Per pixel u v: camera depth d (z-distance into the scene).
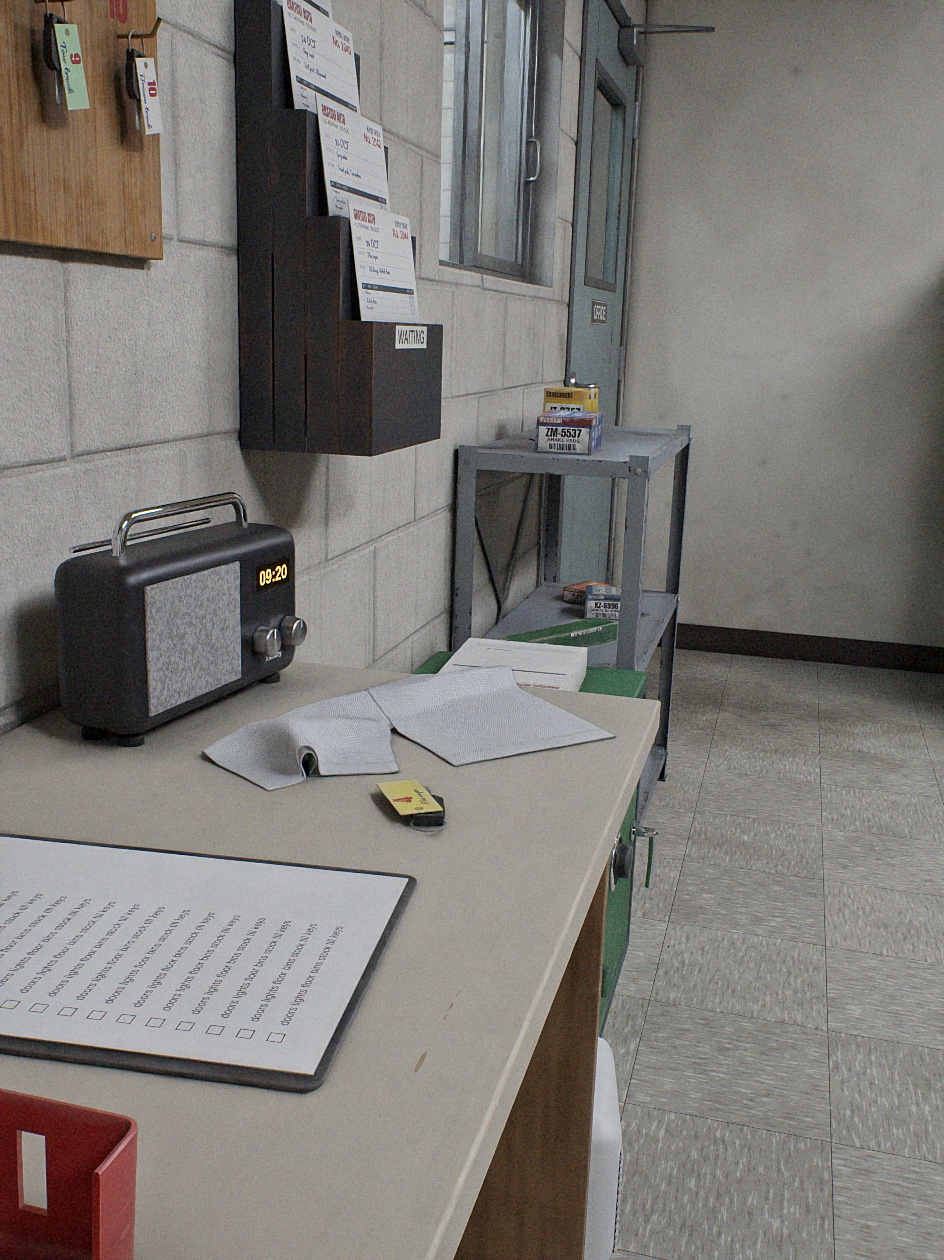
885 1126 1.801
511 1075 0.579
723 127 4.075
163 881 0.744
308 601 1.647
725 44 4.017
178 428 1.259
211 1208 0.477
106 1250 0.413
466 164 2.510
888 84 3.916
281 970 0.646
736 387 4.252
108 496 1.143
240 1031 0.589
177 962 0.650
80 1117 0.433
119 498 1.162
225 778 0.927
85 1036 0.580
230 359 1.359
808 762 3.349
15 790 0.890
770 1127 1.790
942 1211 1.628
